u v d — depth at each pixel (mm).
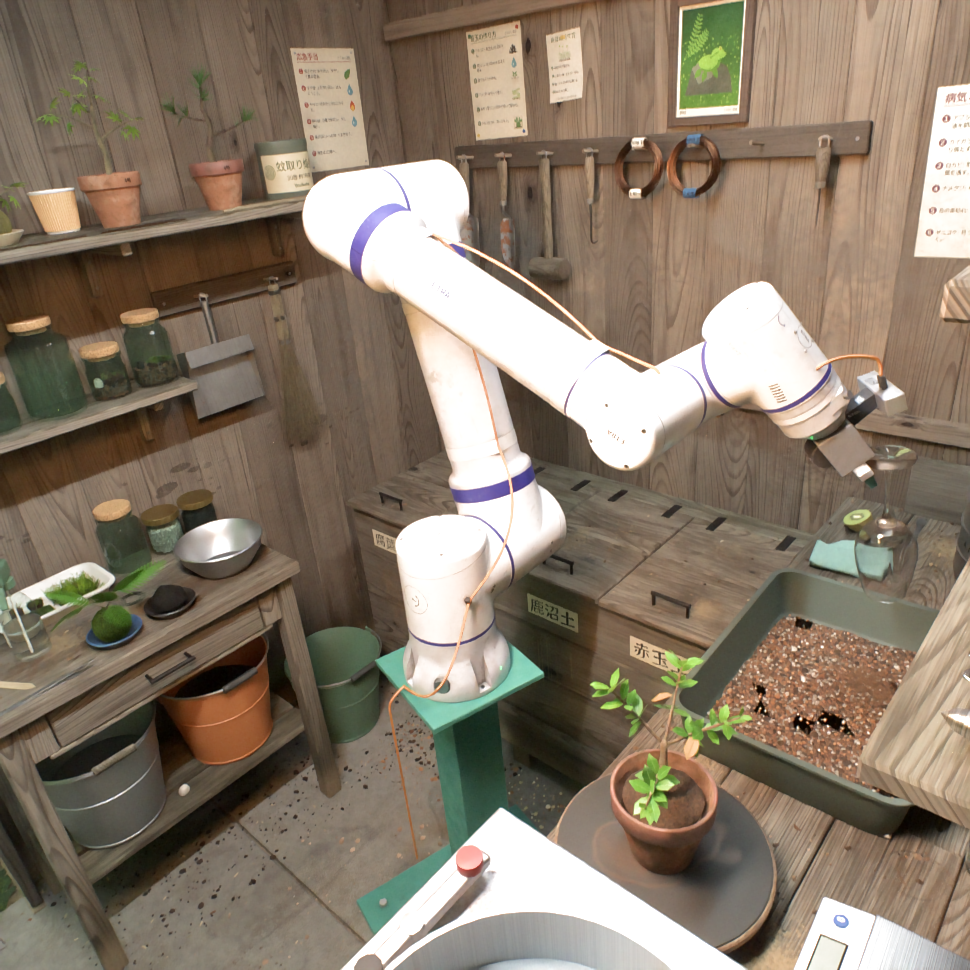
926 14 1334
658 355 1962
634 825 829
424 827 1999
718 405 997
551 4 1755
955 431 1534
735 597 1621
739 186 1661
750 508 1956
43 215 1538
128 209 1565
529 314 996
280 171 1842
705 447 1975
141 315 1697
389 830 2000
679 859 854
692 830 814
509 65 1923
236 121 1884
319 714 2000
